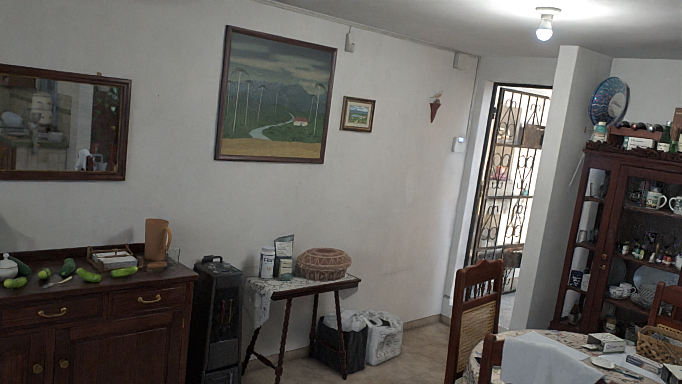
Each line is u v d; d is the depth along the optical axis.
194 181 3.144
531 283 3.705
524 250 3.739
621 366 2.546
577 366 1.651
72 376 2.471
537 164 5.478
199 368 3.083
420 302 4.755
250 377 3.582
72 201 2.735
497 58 4.533
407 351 4.274
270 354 3.767
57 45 2.557
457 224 4.837
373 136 3.998
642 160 3.260
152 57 2.852
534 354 1.730
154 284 2.611
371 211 4.138
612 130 3.521
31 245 2.652
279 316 3.753
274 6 3.255
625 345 2.811
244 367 3.575
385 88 3.982
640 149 3.271
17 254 2.589
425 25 3.436
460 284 2.588
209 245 3.290
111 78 2.715
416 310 4.741
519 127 5.105
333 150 3.776
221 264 3.222
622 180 3.366
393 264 4.423
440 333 4.713
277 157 3.464
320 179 3.752
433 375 3.934
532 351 1.734
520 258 5.376
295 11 3.345
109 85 2.725
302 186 3.662
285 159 3.500
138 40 2.790
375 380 3.754
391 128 4.103
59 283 2.407
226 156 3.223
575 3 2.350
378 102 3.964
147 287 2.614
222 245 3.349
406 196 4.364
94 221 2.824
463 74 4.528
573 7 2.429
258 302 3.317
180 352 2.803
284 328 3.354
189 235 3.191
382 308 4.442
